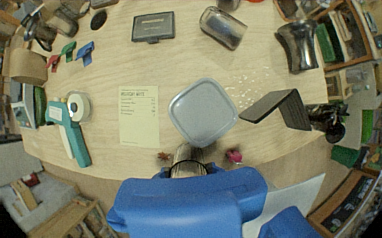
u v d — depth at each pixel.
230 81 0.300
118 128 0.279
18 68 0.157
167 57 0.304
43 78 0.263
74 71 0.293
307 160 1.093
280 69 0.308
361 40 0.678
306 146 1.119
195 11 0.323
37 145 0.247
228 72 0.303
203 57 0.306
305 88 0.304
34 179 0.537
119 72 0.296
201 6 0.325
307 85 0.306
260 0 0.326
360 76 0.576
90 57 0.294
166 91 0.294
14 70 0.143
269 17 0.329
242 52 0.311
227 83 0.300
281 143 0.283
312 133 0.287
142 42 0.308
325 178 1.038
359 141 0.601
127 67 0.299
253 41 0.316
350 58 0.795
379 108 0.842
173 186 0.137
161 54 0.305
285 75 0.307
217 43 0.312
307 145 1.120
